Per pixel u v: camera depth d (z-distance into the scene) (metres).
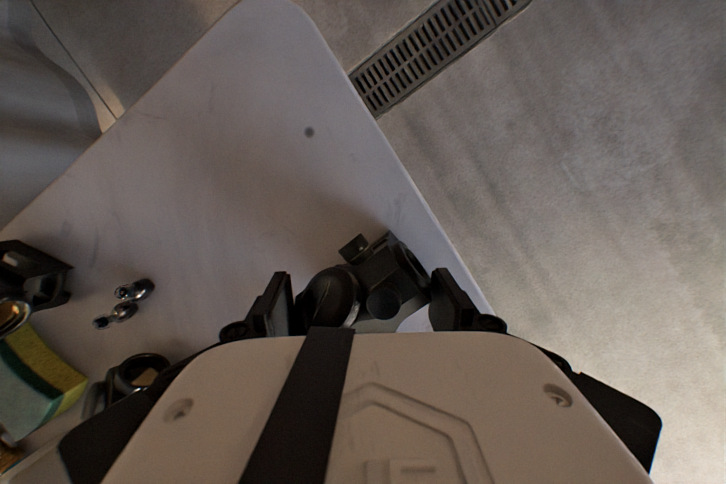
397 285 0.130
